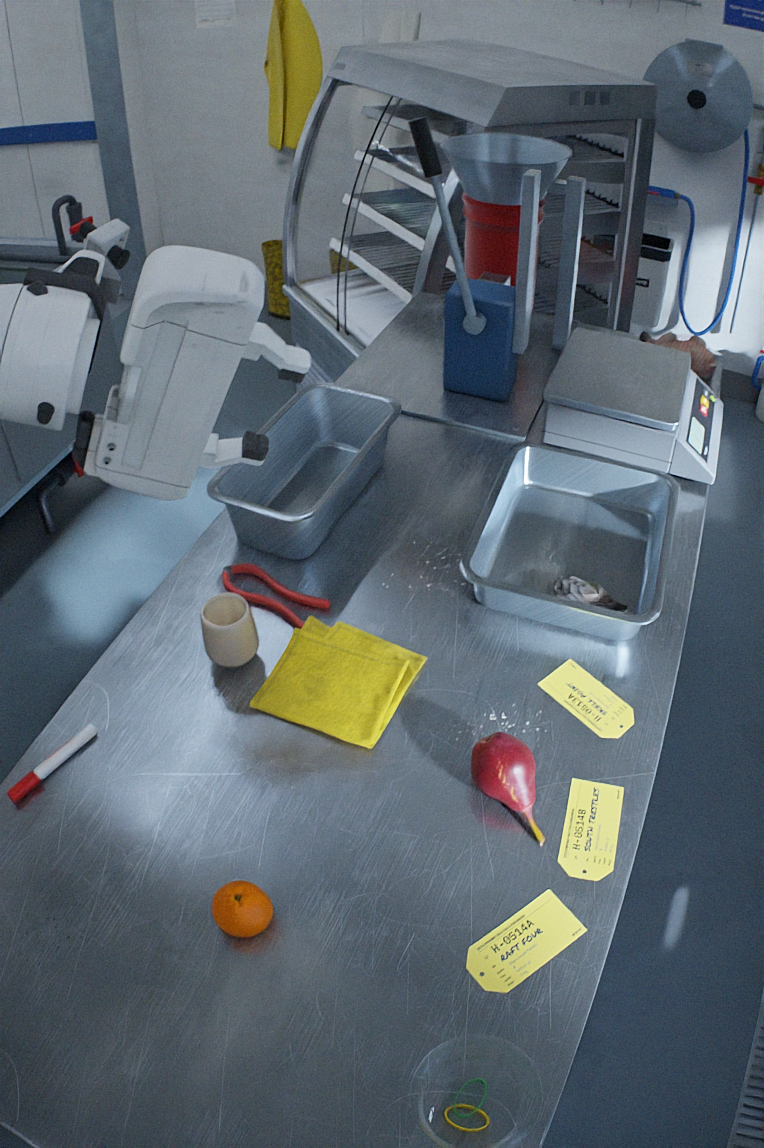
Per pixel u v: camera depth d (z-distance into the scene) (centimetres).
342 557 114.0
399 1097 61.5
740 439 292.1
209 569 112.7
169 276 43.6
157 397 50.7
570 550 114.0
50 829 82.0
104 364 248.2
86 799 85.1
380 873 79.0
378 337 162.0
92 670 99.2
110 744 90.8
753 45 222.6
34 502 270.8
